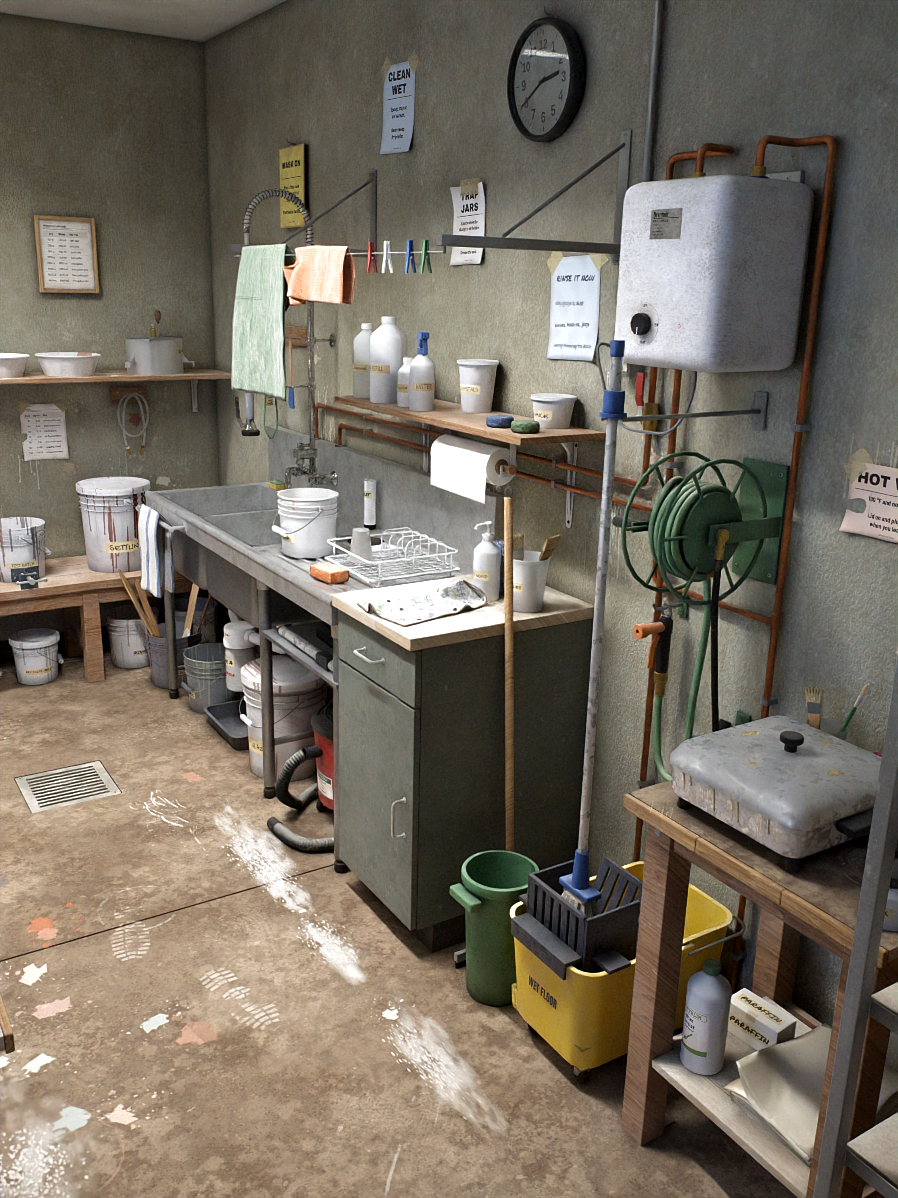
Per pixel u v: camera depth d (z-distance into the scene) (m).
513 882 2.669
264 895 3.049
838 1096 1.458
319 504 3.242
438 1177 2.103
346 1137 2.195
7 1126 2.200
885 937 1.594
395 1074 2.373
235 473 4.958
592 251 2.502
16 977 2.666
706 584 2.316
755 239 1.975
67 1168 2.100
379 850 2.838
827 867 1.785
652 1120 2.189
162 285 4.777
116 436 4.840
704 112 2.277
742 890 1.857
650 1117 2.183
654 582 2.562
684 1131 2.234
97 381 4.424
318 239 3.913
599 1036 2.282
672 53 2.332
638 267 2.121
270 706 3.523
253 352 3.212
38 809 3.507
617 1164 2.145
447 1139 2.197
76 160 4.458
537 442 2.574
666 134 2.378
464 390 3.005
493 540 2.799
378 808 2.809
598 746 2.882
